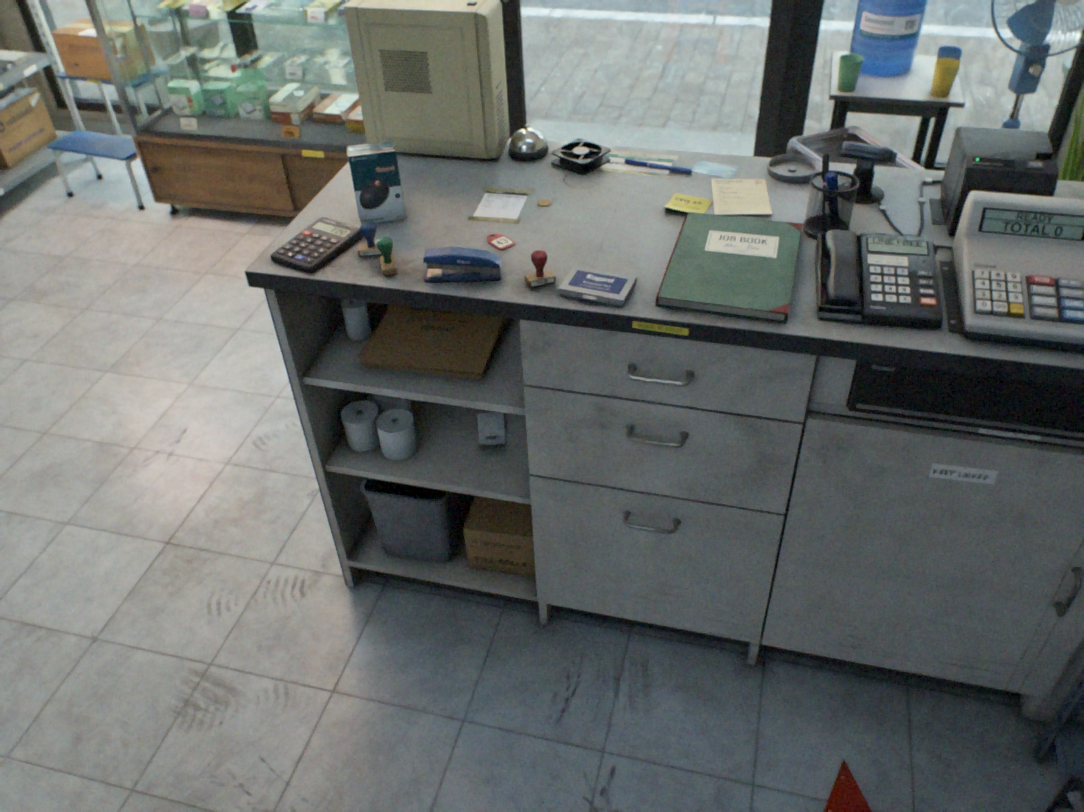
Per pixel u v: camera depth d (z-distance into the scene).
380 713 1.919
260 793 1.792
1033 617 1.649
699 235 1.587
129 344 2.988
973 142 1.573
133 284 3.275
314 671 2.003
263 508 2.392
